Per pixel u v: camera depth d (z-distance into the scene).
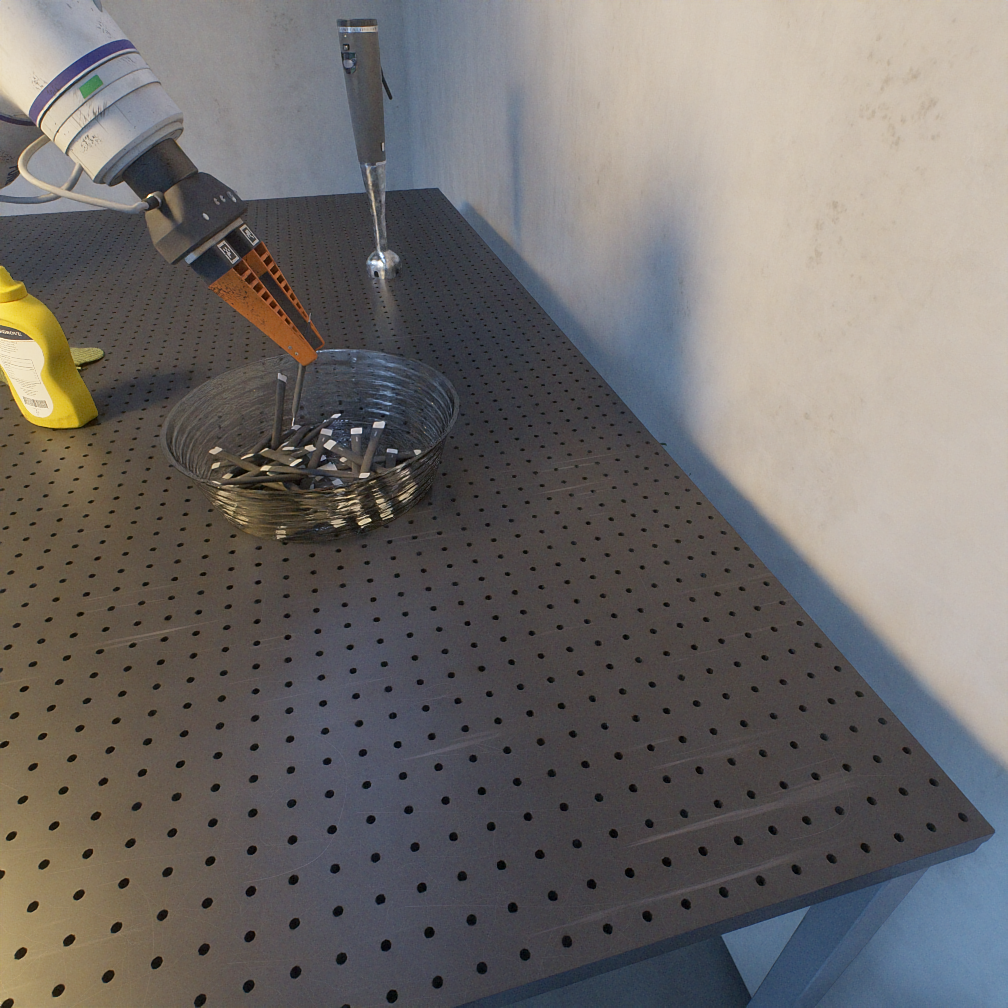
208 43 2.411
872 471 0.630
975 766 0.574
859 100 0.574
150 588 0.612
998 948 0.583
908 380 0.574
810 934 0.579
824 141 0.619
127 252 1.420
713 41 0.751
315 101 2.600
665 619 0.579
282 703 0.512
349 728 0.494
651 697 0.515
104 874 0.413
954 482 0.547
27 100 0.502
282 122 2.611
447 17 1.854
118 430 0.837
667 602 0.596
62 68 0.487
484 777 0.463
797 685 0.523
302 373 0.658
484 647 0.555
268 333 0.622
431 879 0.410
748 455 0.820
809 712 0.504
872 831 0.432
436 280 1.272
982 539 0.531
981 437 0.517
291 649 0.554
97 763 0.473
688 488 0.733
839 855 0.420
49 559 0.645
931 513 0.574
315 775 0.465
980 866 0.586
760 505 0.813
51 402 0.814
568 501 0.715
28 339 0.766
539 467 0.766
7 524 0.688
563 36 1.136
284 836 0.431
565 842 0.427
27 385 0.805
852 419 0.644
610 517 0.693
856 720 0.498
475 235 1.509
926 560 0.587
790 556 0.773
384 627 0.573
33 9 0.472
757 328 0.761
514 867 0.415
